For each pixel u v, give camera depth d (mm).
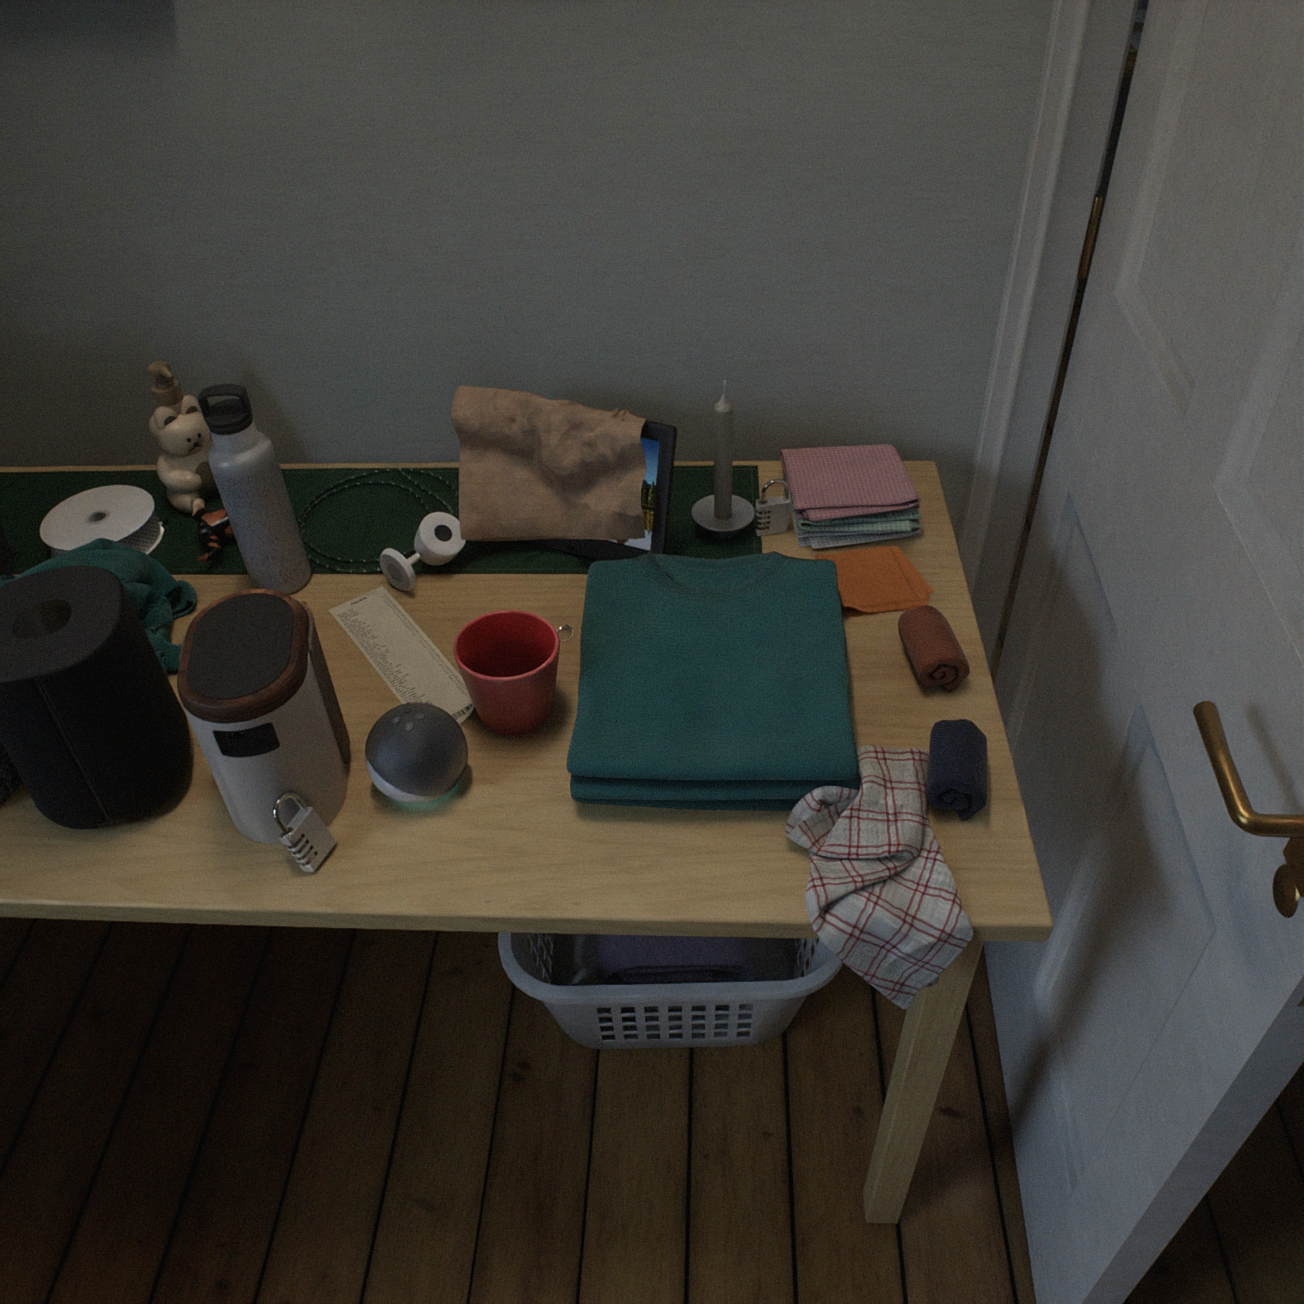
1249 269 922
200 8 1226
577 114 1287
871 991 1814
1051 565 1529
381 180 1348
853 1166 1603
